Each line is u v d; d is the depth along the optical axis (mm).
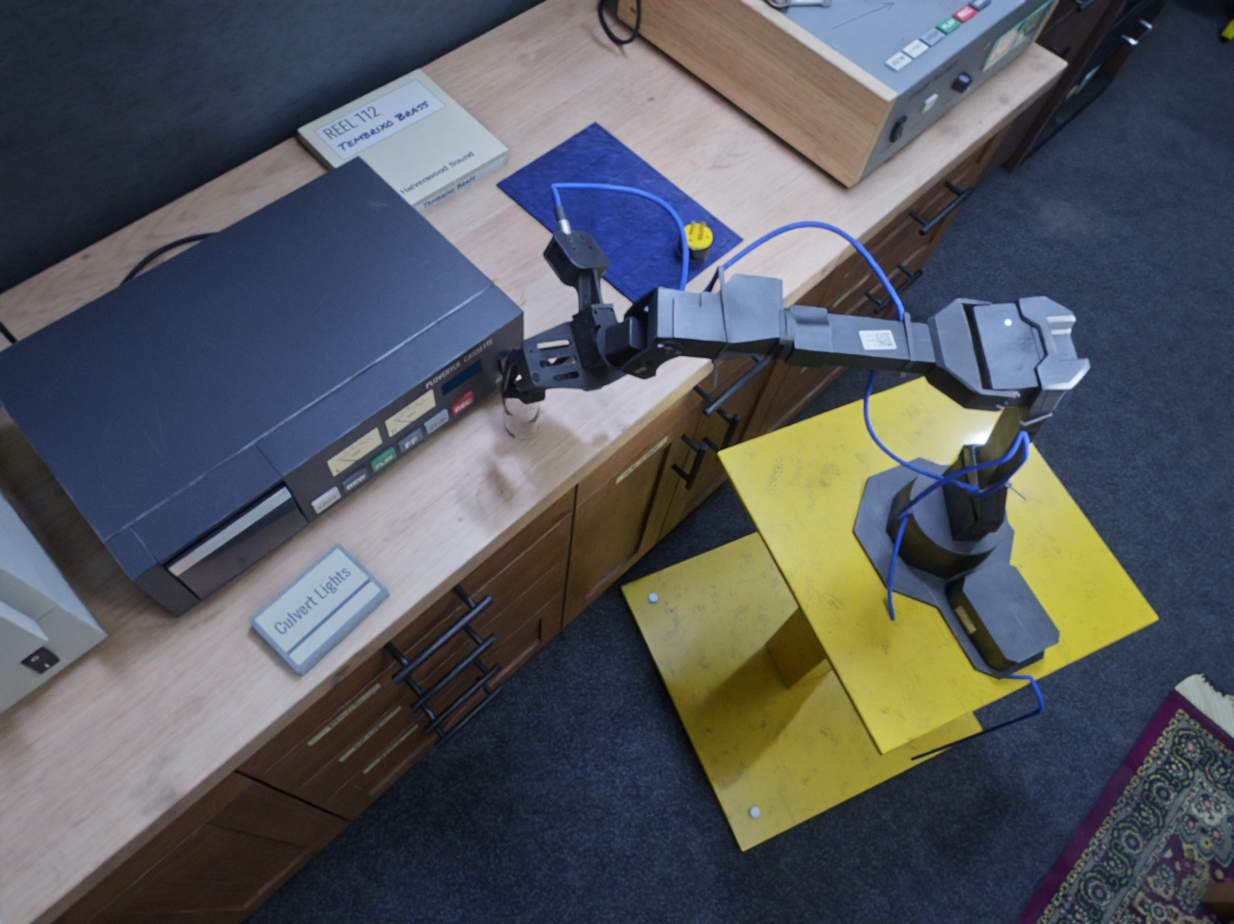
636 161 1134
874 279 1524
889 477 1165
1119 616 1107
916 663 1057
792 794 1596
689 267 1058
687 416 1205
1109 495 1960
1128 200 2405
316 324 840
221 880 1139
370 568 855
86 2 846
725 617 1743
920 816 1607
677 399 1017
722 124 1185
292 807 1115
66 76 880
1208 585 1874
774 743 1636
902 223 1382
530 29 1244
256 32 999
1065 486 1962
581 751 1614
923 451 1199
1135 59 2698
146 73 938
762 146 1171
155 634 809
